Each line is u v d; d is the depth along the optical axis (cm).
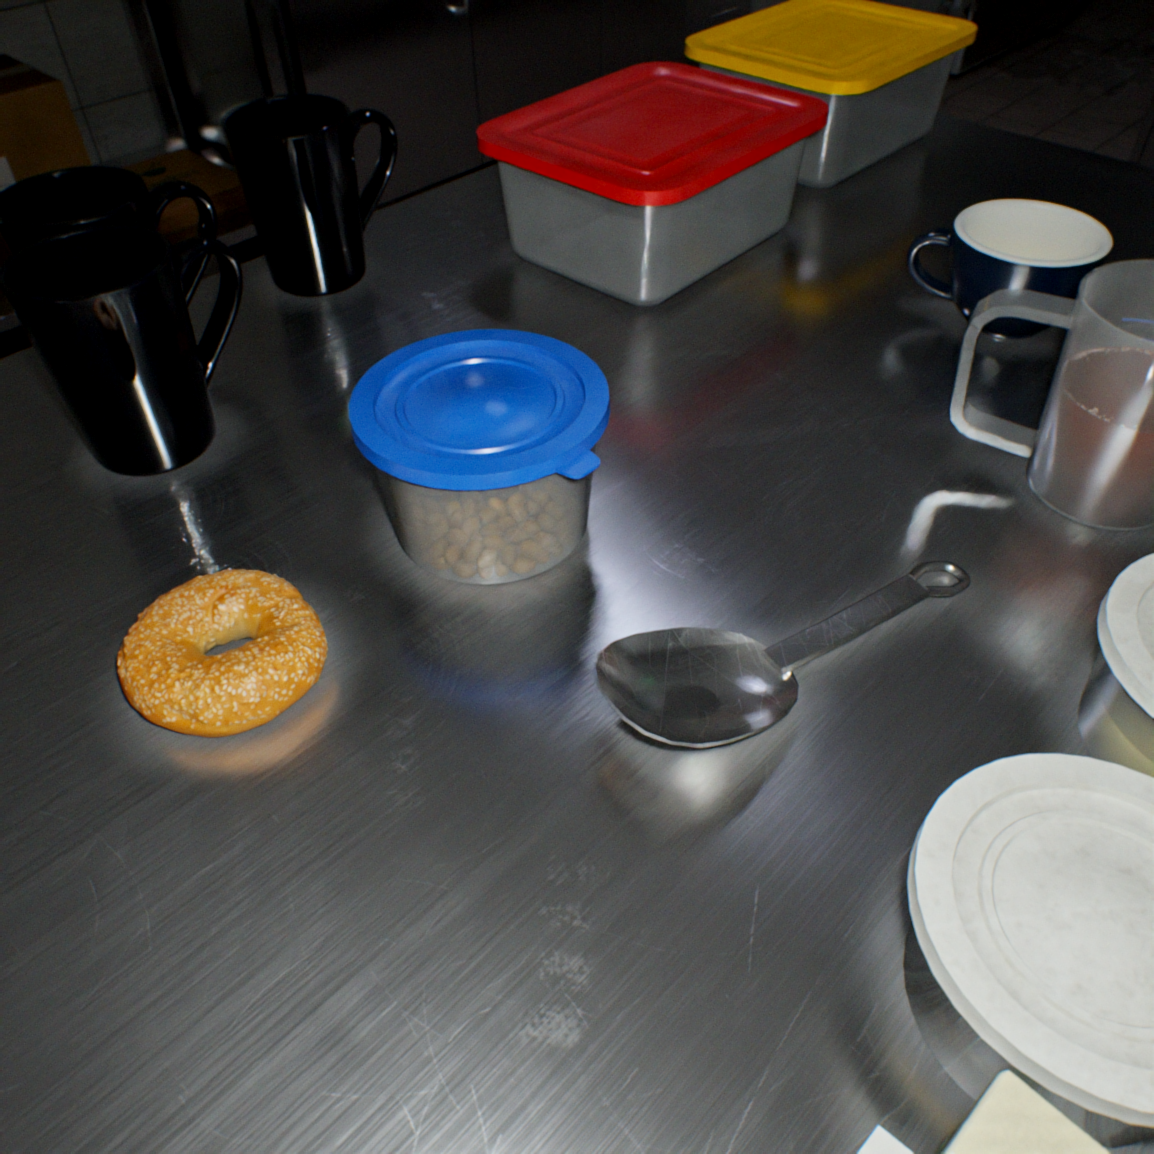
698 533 49.5
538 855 36.5
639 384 59.6
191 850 36.9
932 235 62.1
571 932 34.3
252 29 212.3
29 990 33.2
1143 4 434.1
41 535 50.3
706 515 50.6
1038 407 57.1
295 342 64.0
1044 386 58.7
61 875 36.3
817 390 58.8
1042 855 29.8
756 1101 30.2
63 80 249.0
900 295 67.1
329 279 67.1
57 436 56.7
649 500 51.5
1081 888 28.9
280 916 34.9
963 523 49.7
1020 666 42.8
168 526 50.7
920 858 29.4
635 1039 31.6
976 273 59.3
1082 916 28.3
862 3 87.3
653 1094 30.4
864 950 33.6
